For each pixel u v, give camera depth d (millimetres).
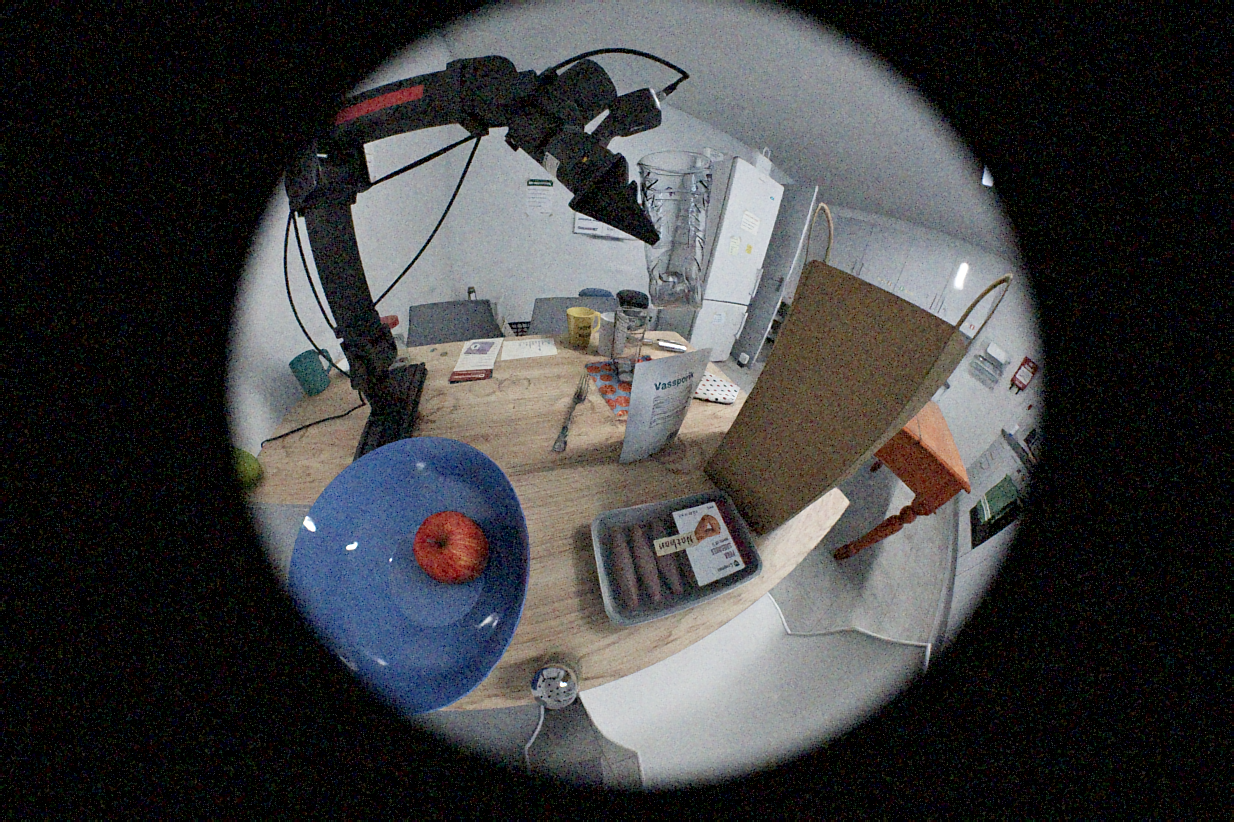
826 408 181
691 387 319
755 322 2197
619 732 132
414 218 760
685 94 964
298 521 93
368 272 512
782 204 1578
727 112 1073
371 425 247
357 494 142
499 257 1539
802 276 212
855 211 1785
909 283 1330
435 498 210
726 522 240
